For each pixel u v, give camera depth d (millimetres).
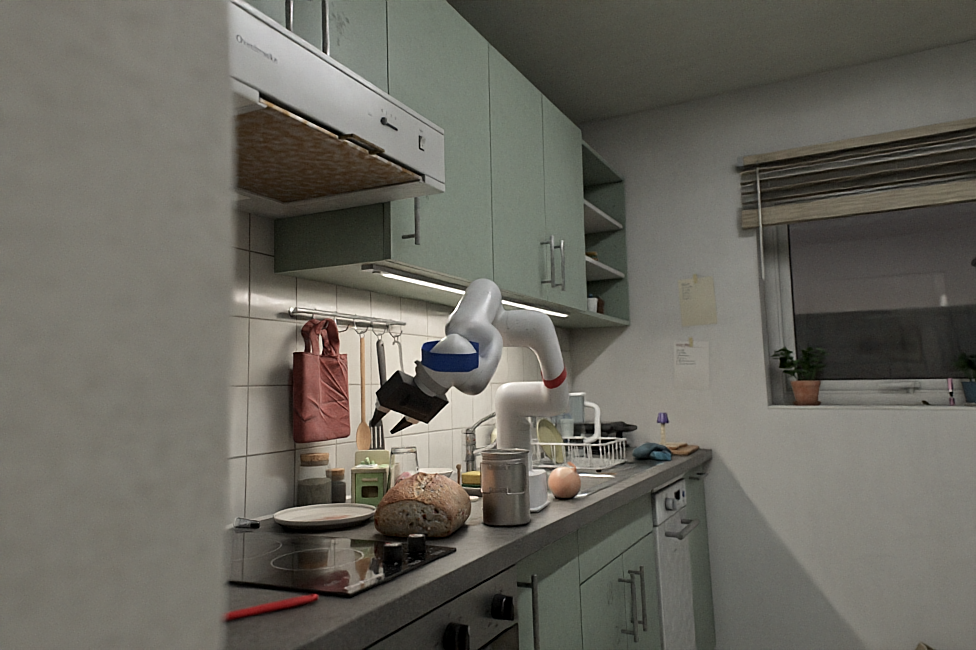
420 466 2166
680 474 2526
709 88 3132
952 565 2701
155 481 321
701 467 3074
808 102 3040
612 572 1902
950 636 2690
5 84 277
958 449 2717
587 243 3404
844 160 2960
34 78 287
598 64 2865
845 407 2886
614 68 2905
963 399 2889
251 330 1589
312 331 1679
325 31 1307
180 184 342
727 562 3037
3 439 268
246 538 1353
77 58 303
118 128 316
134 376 314
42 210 285
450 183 1775
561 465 2537
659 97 3206
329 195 1482
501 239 2024
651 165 3317
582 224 2678
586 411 3362
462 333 1384
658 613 2281
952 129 2757
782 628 2930
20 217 278
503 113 2092
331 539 1313
